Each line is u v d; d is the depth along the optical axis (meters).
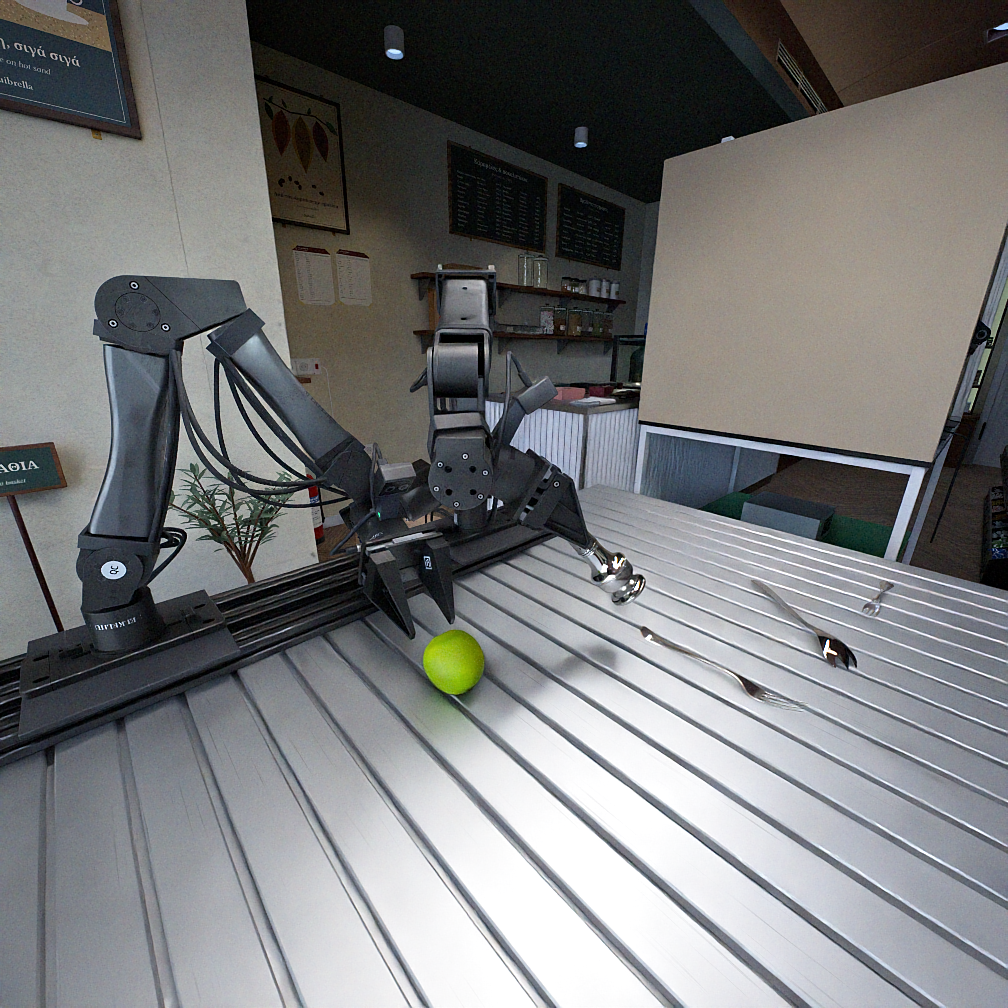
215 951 0.282
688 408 1.868
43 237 1.029
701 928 0.298
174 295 0.418
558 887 0.332
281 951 0.291
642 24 1.917
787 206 1.462
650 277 4.497
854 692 0.512
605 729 0.460
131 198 1.116
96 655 0.483
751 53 2.194
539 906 0.310
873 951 0.284
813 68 2.892
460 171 2.920
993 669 0.548
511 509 0.500
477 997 0.264
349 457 0.548
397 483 0.536
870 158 1.284
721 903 0.312
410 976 0.276
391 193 2.664
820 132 1.355
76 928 0.289
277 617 0.623
